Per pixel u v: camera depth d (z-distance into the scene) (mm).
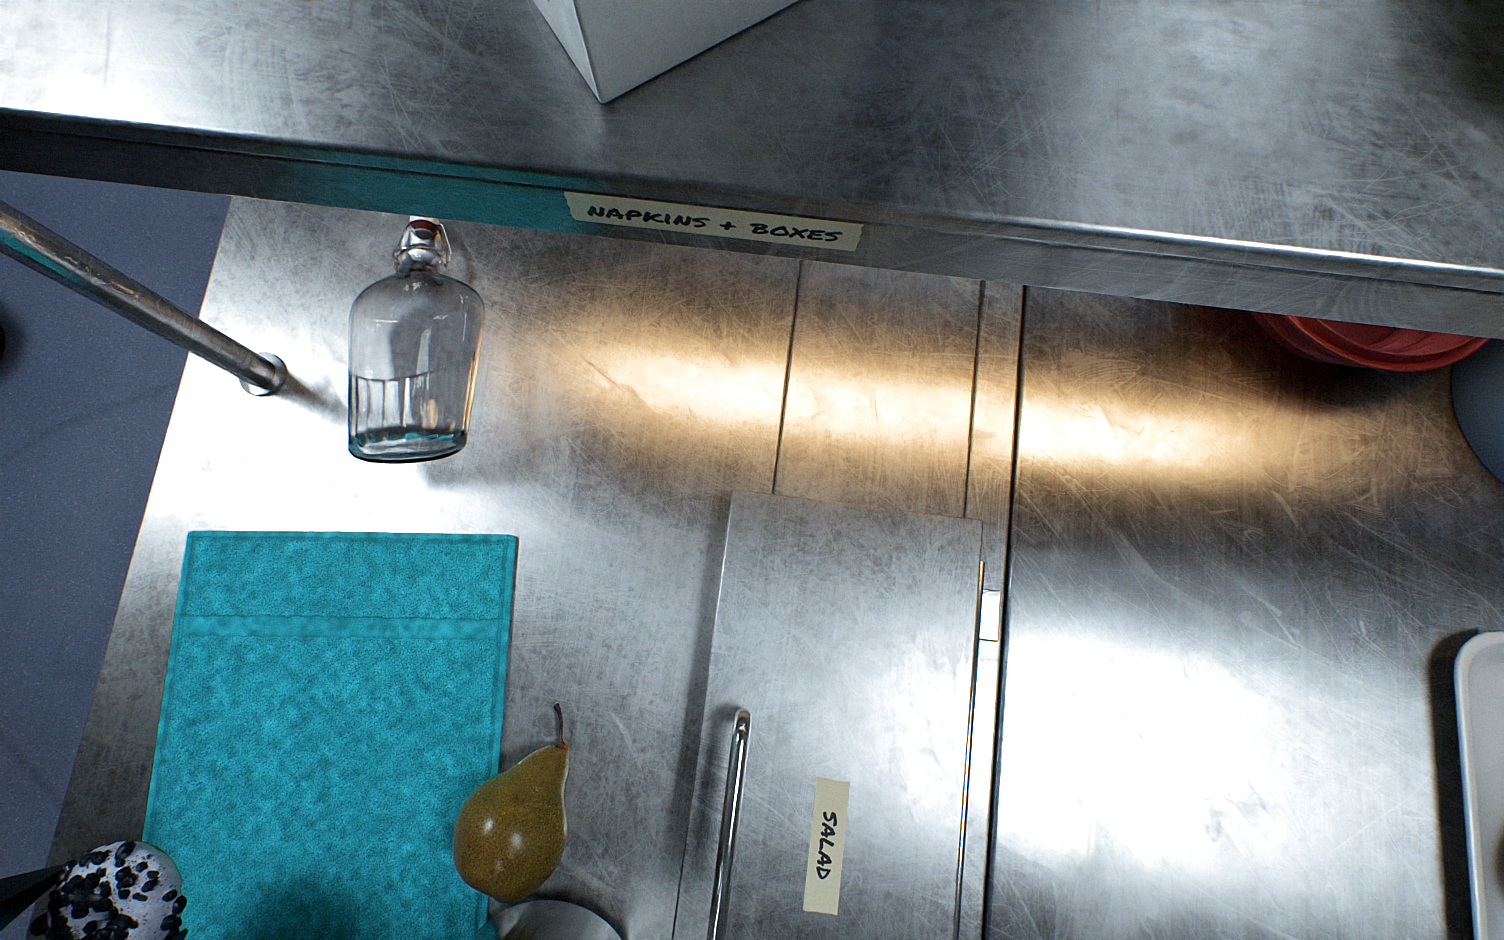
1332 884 590
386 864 598
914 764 578
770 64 287
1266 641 625
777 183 277
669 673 626
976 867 596
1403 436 655
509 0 293
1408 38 285
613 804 608
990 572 638
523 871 536
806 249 311
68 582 1555
